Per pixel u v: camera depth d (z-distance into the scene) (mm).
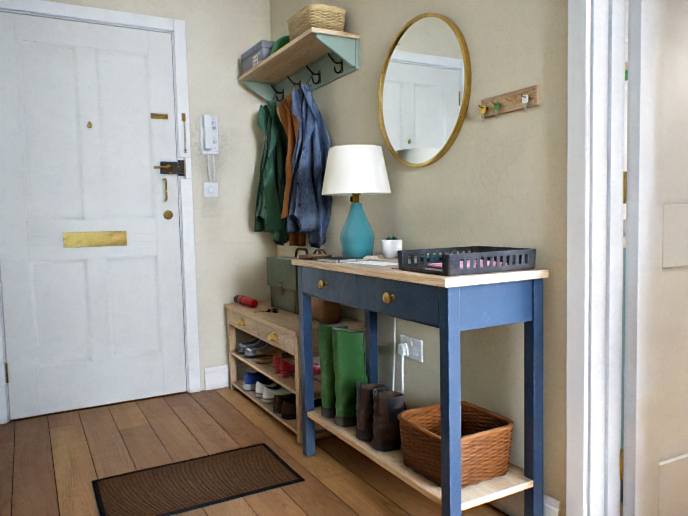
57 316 3018
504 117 1846
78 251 3038
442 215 2145
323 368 2313
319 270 2210
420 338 2308
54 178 2979
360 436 2076
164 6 3179
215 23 3318
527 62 1751
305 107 2869
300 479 2192
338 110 2795
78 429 2794
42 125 2940
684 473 1762
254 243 3498
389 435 1976
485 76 1910
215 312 3404
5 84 2843
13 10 2841
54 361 3022
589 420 1626
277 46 2903
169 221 3254
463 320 1579
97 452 2509
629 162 1622
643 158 1602
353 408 2222
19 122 2880
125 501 2050
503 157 1859
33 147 2926
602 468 1656
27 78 2898
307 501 2033
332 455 2420
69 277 3036
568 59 1600
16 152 2880
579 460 1641
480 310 1606
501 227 1884
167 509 1987
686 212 1700
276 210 3231
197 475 2246
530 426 1734
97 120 3050
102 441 2634
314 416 2342
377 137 2505
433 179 2180
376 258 2190
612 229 1606
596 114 1569
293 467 2313
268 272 3207
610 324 1623
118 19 3054
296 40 2606
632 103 1605
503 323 1650
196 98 3288
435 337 2222
